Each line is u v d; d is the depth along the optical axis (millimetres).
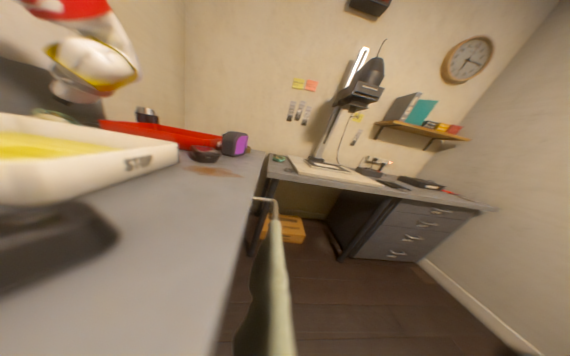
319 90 1014
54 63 259
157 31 666
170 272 83
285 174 649
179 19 767
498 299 811
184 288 76
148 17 610
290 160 958
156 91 747
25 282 62
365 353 611
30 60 358
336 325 686
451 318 825
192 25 818
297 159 1030
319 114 1088
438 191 1005
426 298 916
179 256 93
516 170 866
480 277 889
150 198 146
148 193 154
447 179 1170
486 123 1040
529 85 901
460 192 1076
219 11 799
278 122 1095
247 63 915
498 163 939
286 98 1023
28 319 56
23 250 62
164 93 801
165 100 821
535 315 704
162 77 760
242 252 977
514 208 838
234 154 394
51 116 276
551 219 728
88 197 129
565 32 828
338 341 631
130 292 70
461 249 996
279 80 970
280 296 121
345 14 840
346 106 796
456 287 963
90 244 77
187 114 1027
